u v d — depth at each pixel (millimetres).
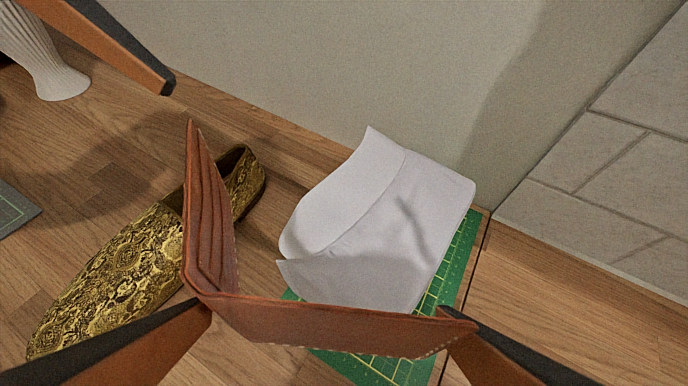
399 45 307
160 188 408
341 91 398
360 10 302
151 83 89
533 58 252
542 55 247
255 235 370
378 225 212
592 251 358
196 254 75
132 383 54
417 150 403
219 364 283
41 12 77
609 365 296
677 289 333
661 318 327
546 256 368
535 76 261
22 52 452
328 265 213
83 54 611
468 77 293
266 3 359
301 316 68
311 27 349
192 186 85
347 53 349
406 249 203
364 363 286
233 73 501
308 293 237
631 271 349
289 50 394
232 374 278
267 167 440
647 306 335
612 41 218
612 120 247
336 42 346
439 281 340
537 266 360
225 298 63
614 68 228
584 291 343
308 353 292
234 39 437
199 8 428
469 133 340
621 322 323
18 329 294
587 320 323
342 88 393
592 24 217
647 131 239
